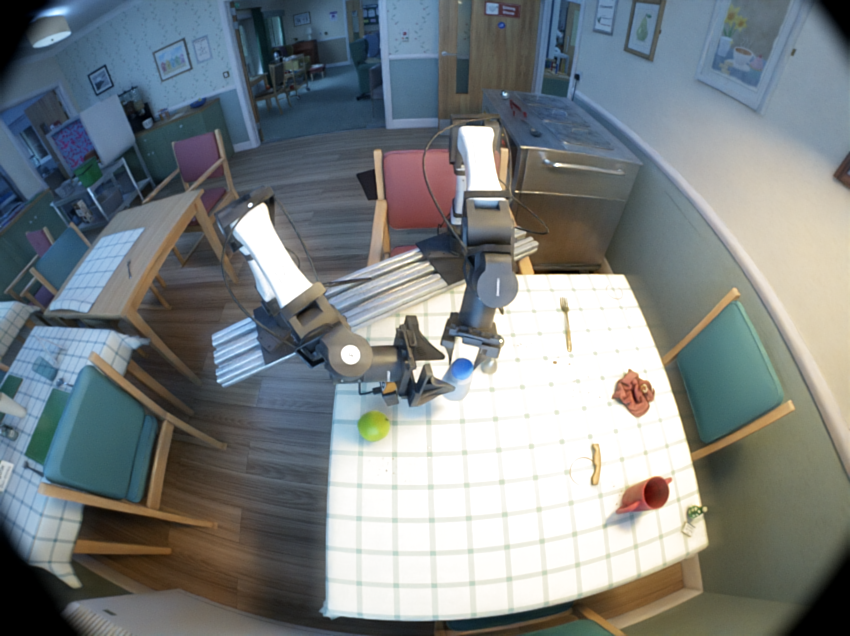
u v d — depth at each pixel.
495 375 0.772
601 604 0.811
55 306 0.867
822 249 0.461
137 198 3.075
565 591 0.432
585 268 1.812
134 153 2.720
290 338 0.781
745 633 0.323
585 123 1.528
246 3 4.052
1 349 0.797
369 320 0.856
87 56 1.779
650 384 0.705
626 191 1.406
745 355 0.650
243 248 0.519
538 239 1.672
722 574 0.616
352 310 0.846
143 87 2.417
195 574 0.828
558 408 0.711
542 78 2.830
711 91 0.776
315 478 1.235
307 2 5.672
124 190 2.664
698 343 0.871
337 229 2.301
